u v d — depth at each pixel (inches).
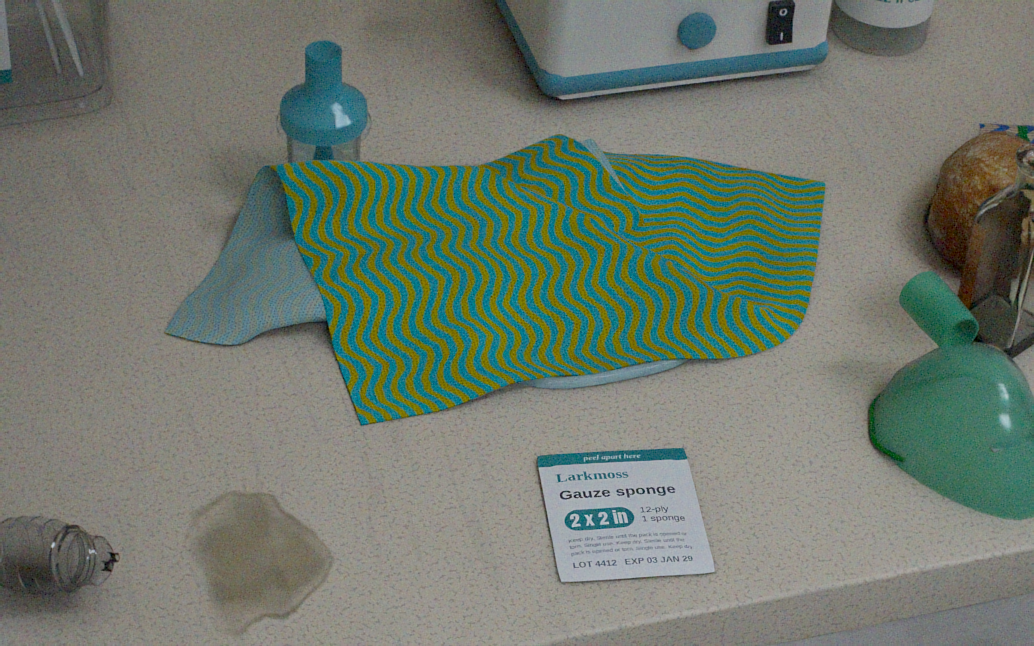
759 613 47.50
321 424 49.83
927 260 55.19
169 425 49.48
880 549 48.45
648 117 58.33
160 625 45.59
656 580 47.39
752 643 48.10
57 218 54.03
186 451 48.98
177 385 50.36
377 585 46.75
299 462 48.99
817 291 54.08
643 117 58.32
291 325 51.96
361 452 49.33
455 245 52.87
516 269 52.87
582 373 51.32
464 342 51.35
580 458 49.57
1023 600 51.89
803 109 59.07
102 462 48.58
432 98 58.26
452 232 53.36
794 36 58.90
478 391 50.49
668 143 57.64
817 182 56.89
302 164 52.89
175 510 47.77
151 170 55.50
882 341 53.02
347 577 46.84
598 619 46.55
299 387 50.58
